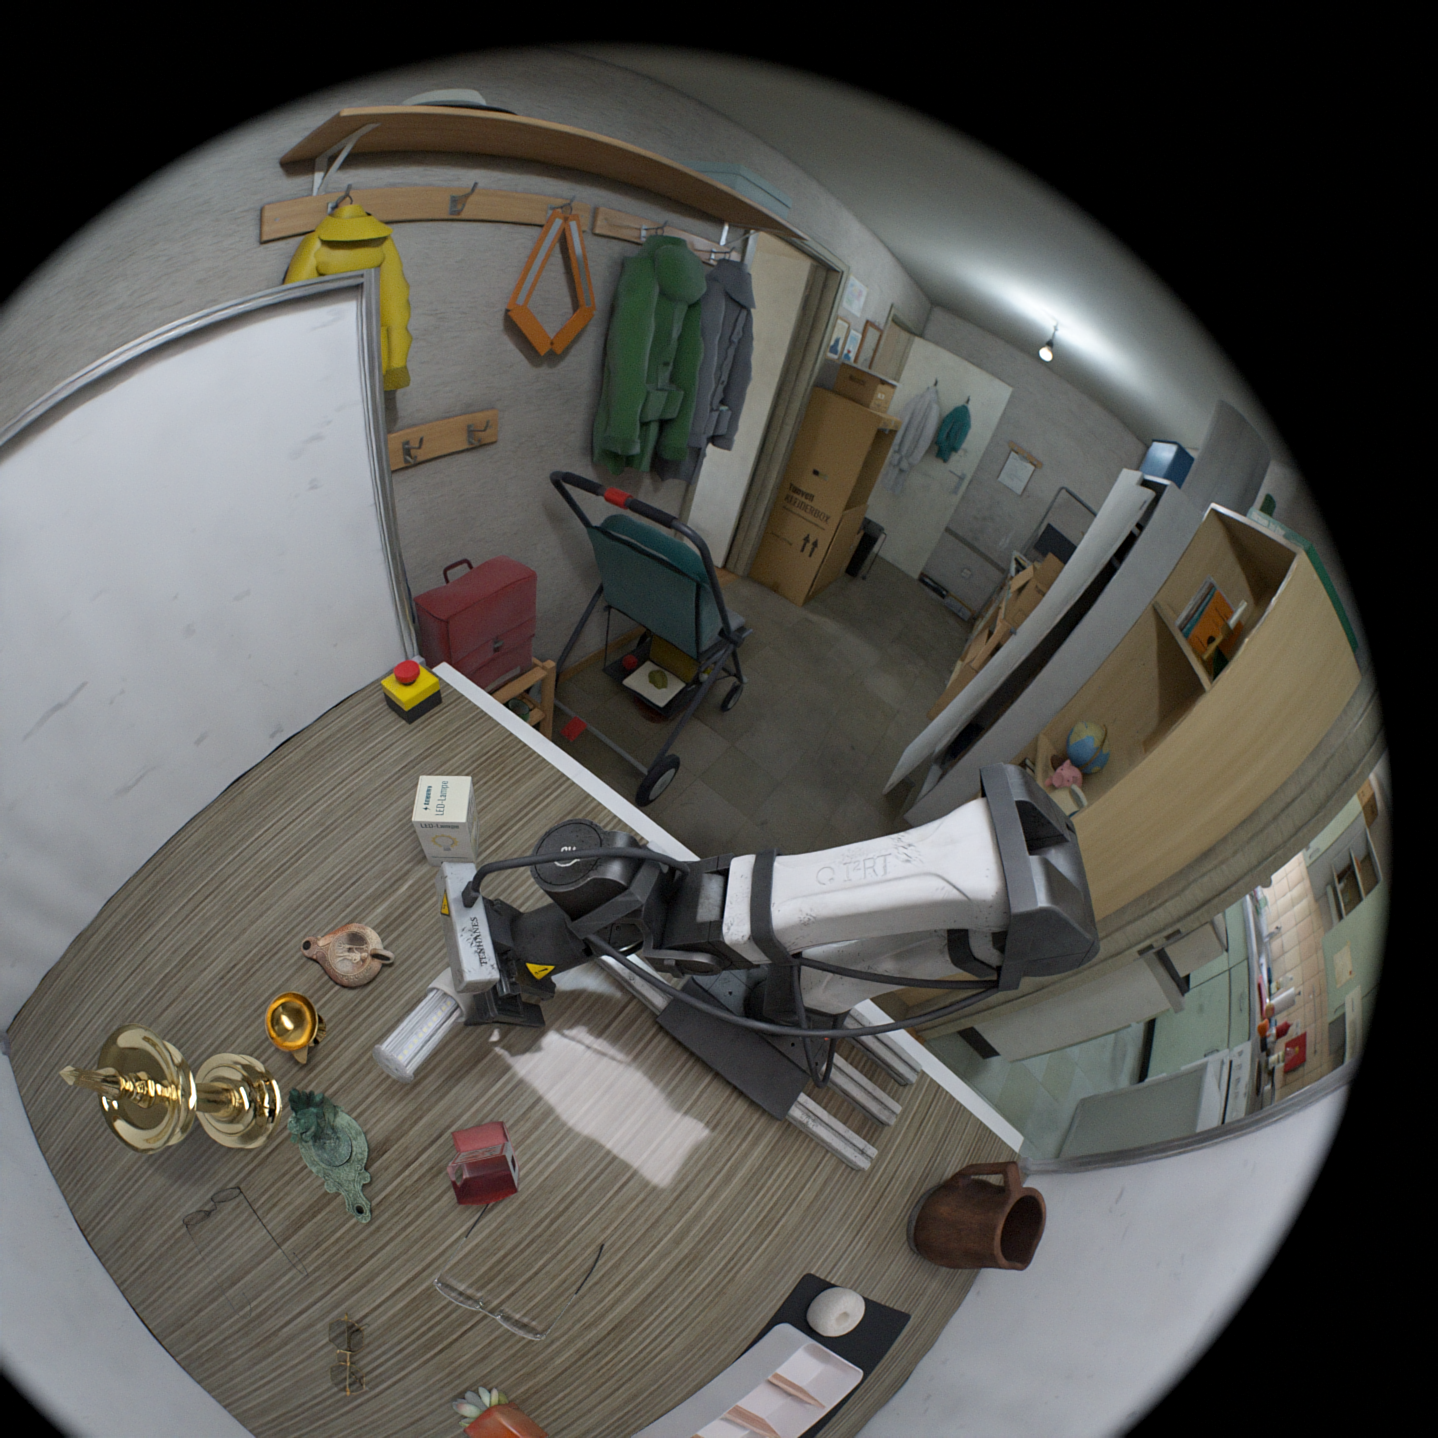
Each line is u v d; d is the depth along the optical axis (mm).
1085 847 741
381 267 367
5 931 347
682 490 1668
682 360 928
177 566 380
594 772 1845
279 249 249
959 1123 517
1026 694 1204
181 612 423
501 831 671
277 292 199
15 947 372
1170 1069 1098
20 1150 256
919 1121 520
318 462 433
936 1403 216
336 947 545
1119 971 806
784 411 1763
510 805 692
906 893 238
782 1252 433
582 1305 391
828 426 1726
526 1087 517
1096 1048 1441
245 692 587
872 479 2097
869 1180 480
